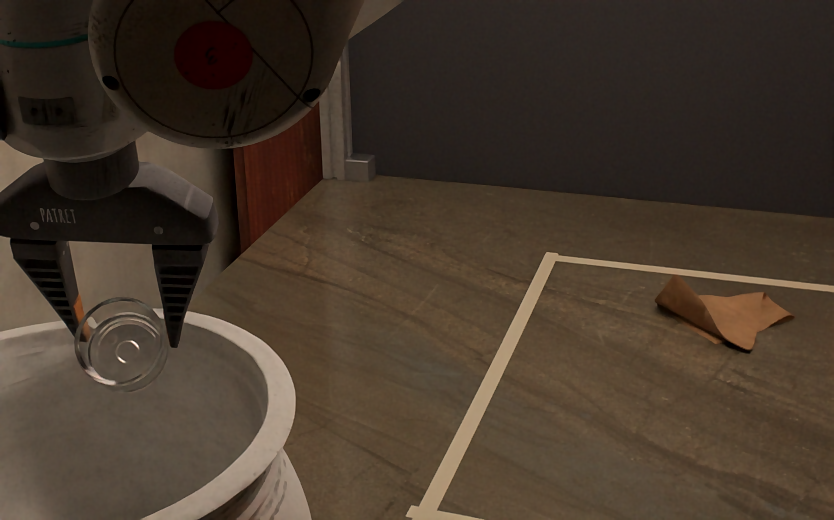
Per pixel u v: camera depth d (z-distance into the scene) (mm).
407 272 1505
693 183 1653
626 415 1146
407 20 1744
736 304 1337
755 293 1341
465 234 1611
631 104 1650
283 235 1645
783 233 1545
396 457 1105
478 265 1512
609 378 1217
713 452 1070
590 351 1276
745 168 1613
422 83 1772
